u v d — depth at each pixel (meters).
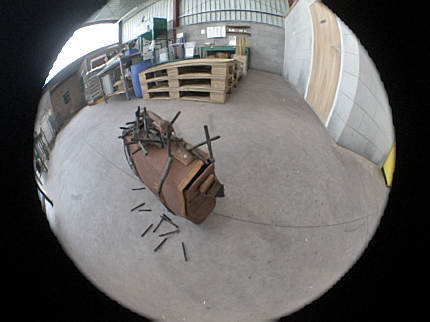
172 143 0.292
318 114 1.177
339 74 0.539
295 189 0.523
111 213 0.412
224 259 0.324
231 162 0.675
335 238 0.241
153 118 0.278
